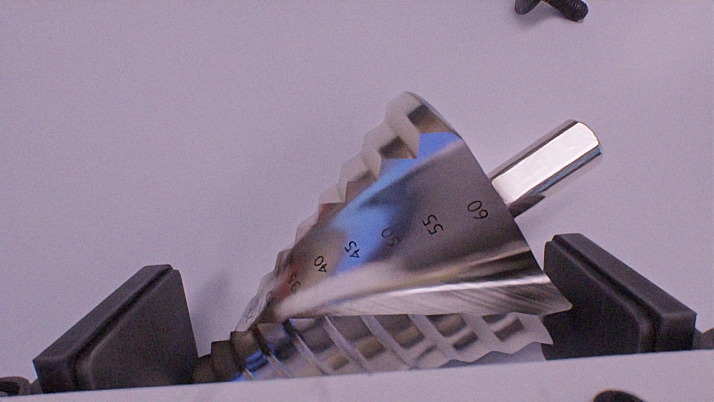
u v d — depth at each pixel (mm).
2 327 120
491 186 72
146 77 142
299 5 148
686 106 130
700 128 128
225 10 149
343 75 139
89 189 131
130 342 79
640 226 120
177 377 96
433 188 75
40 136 138
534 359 111
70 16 152
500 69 137
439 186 75
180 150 134
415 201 77
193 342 106
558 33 140
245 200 128
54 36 150
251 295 120
